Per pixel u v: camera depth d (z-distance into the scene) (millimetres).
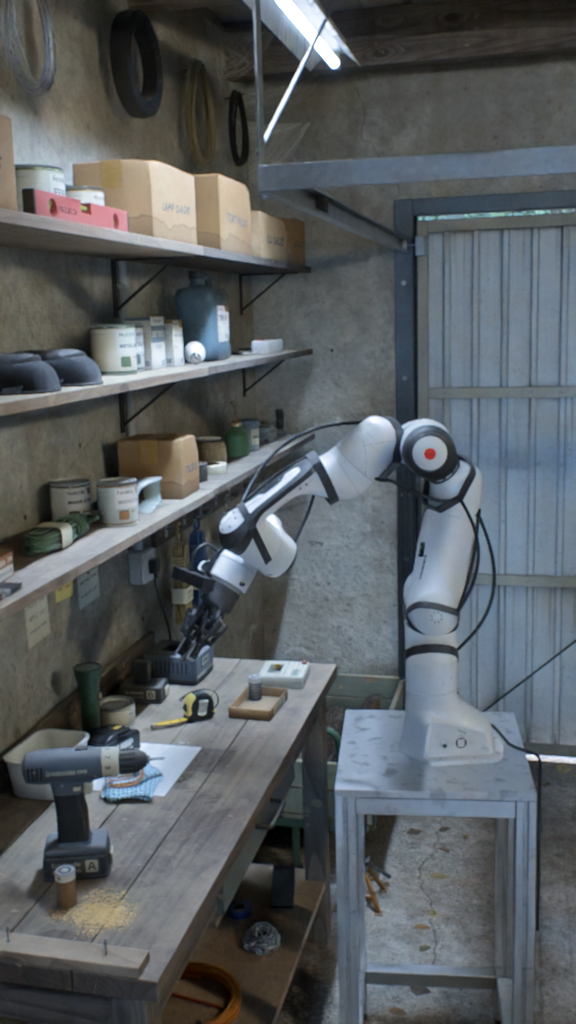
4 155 1621
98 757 1724
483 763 2128
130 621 2777
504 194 3623
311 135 3751
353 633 4068
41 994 1571
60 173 1950
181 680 2655
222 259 2763
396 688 3860
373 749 2213
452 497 2060
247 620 3918
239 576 2173
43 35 2241
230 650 3703
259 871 2890
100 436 2567
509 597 3961
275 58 3471
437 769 2107
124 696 2459
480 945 2837
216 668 2780
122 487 2193
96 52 2509
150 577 2792
